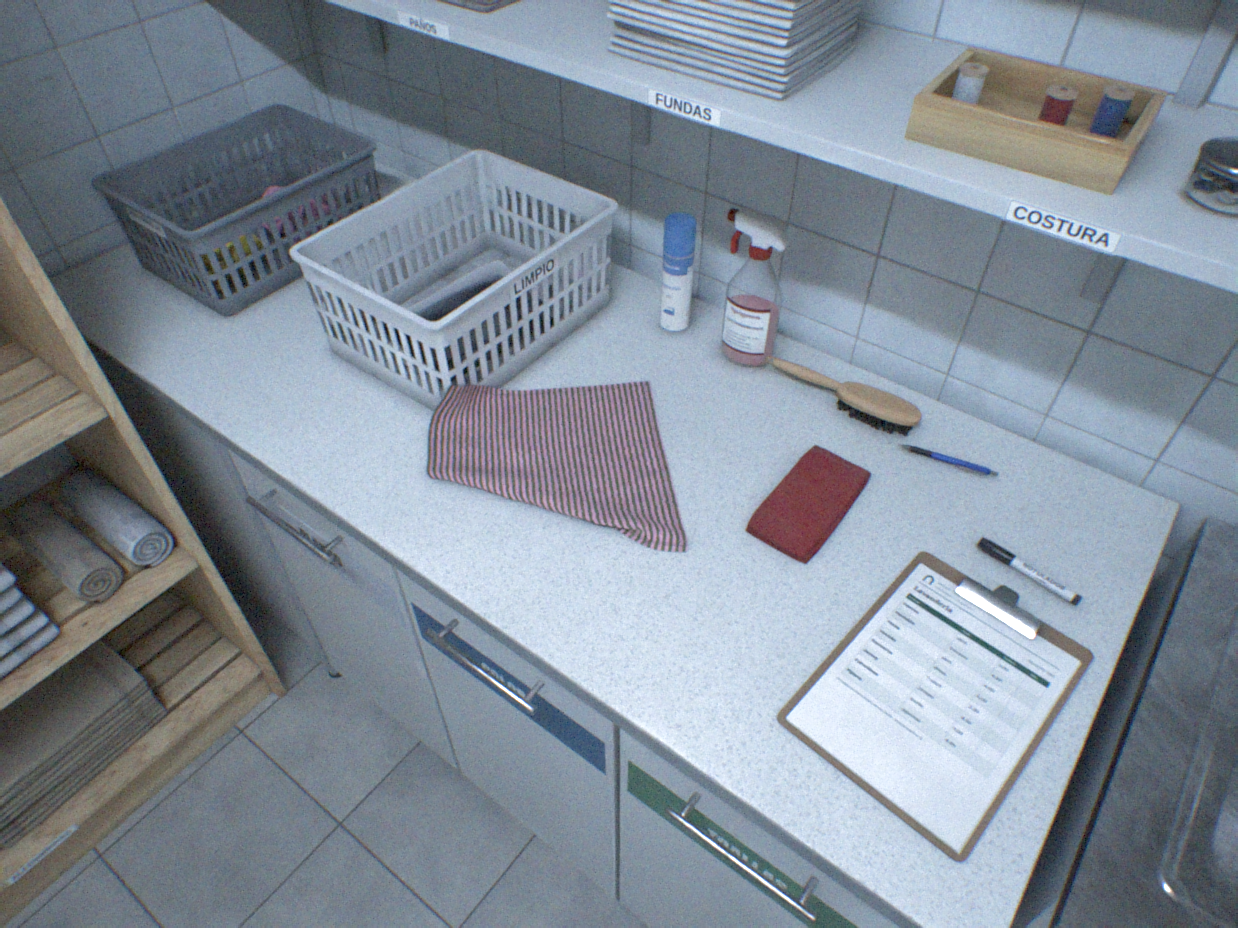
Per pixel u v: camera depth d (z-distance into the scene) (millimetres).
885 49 1010
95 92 1485
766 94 912
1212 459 1123
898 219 1197
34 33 1375
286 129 1811
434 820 1739
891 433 1257
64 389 1300
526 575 1082
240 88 1690
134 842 1709
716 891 1192
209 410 1297
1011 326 1187
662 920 1453
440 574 1083
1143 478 1200
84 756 1612
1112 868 836
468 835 1718
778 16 856
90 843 1689
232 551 1862
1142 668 1041
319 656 1916
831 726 935
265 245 1448
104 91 1495
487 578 1079
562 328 1395
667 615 1040
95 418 1271
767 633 1022
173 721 1739
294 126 1655
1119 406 1159
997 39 987
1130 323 1084
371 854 1694
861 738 925
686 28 919
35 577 1523
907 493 1178
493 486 1168
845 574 1082
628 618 1037
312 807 1758
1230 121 876
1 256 1122
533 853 1694
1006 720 939
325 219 1524
